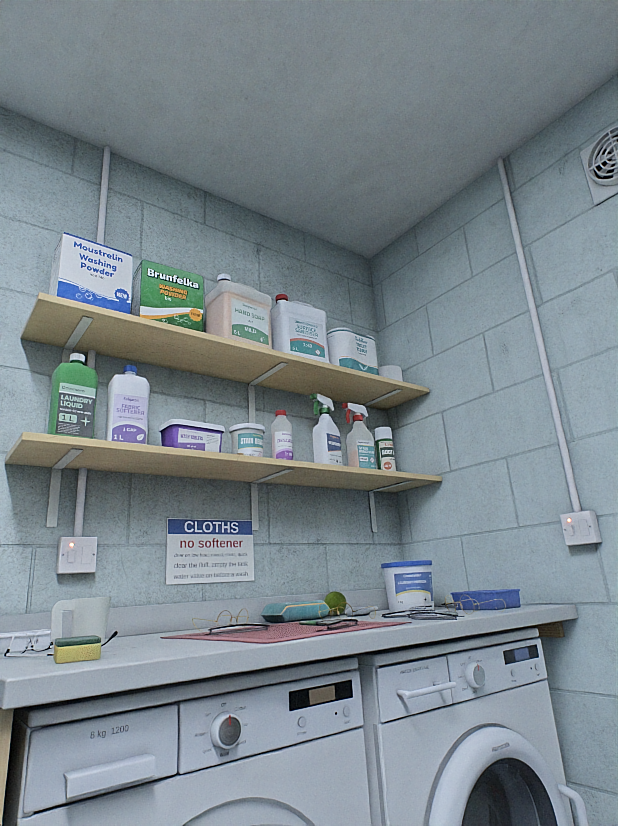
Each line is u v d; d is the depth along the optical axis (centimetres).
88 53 144.6
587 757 139.9
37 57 144.8
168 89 156.2
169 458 135.6
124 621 134.9
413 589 166.5
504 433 173.8
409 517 201.8
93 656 83.0
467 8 139.3
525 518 163.6
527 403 168.7
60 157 164.9
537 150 179.0
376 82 158.2
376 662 107.7
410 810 102.4
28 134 160.8
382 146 181.4
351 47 147.4
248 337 164.5
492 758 112.8
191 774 82.6
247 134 173.3
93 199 167.5
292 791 91.1
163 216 181.6
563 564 152.2
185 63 148.9
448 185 201.3
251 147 178.4
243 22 139.2
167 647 96.7
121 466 140.6
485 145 183.8
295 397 192.7
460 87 161.5
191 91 157.3
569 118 171.0
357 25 141.8
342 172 191.7
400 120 171.7
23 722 74.8
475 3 138.2
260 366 168.4
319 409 181.2
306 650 93.9
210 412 169.8
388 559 196.2
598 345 153.1
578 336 158.3
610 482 145.1
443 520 188.7
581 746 141.5
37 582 127.7
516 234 178.4
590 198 161.4
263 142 176.8
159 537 148.3
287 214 211.3
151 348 151.7
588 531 144.3
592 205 160.6
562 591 151.4
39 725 72.9
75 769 73.6
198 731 84.6
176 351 154.5
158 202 182.1
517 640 138.2
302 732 94.9
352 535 189.5
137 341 147.0
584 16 143.1
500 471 173.0
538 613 136.5
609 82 161.8
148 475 151.7
